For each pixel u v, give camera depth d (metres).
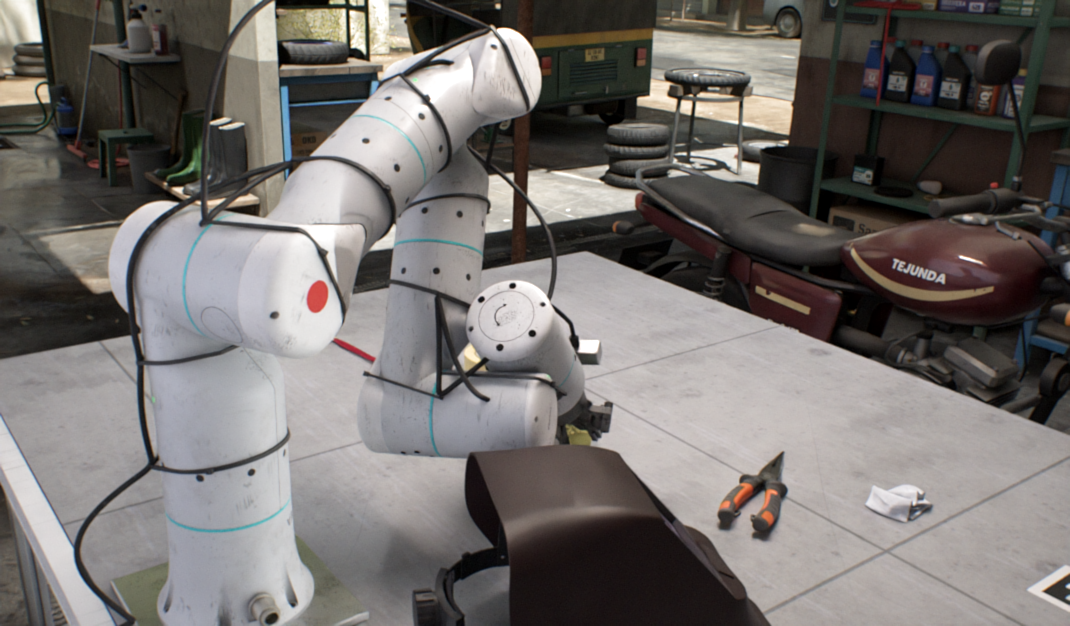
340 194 0.928
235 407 0.929
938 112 4.004
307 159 0.957
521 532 0.855
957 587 1.138
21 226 5.263
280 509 1.005
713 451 1.434
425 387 1.095
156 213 0.918
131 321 0.911
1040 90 4.022
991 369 2.105
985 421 1.554
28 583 1.770
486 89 1.079
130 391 1.567
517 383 1.072
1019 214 1.752
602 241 5.316
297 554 1.065
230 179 0.930
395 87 1.033
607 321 1.927
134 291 0.907
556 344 1.109
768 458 1.419
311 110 9.211
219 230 0.878
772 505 1.250
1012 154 3.769
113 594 1.081
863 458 1.427
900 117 4.541
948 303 2.051
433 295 1.110
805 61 4.893
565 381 1.173
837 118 4.809
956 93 4.046
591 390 1.621
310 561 1.131
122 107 6.861
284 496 1.010
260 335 0.854
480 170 1.161
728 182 2.734
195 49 5.523
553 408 1.110
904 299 2.139
